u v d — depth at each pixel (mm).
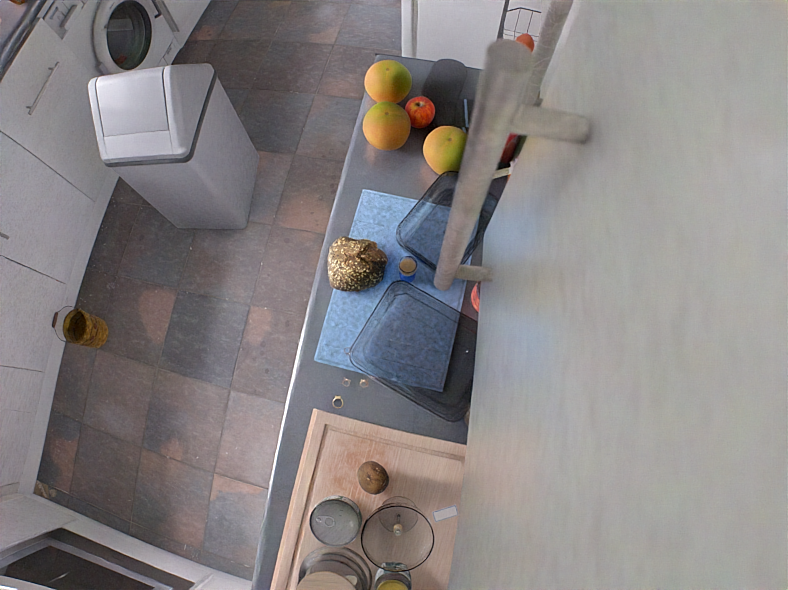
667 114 85
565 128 140
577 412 127
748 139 57
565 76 166
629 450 90
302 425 822
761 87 54
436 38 1559
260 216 1919
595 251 129
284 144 2011
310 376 846
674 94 81
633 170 104
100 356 1765
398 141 910
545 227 188
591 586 90
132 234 1913
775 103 51
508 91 123
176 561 1396
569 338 144
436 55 1652
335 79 2107
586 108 141
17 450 1452
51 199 1502
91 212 1784
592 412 116
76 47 1448
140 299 1831
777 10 51
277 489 790
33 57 1239
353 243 878
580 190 146
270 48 2179
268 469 1649
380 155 964
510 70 115
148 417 1698
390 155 964
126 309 1820
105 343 1780
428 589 708
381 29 2197
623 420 96
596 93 131
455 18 1438
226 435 1683
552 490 135
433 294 880
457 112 987
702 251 72
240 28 2233
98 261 1882
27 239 1408
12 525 1232
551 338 164
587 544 99
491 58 116
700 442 64
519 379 205
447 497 754
